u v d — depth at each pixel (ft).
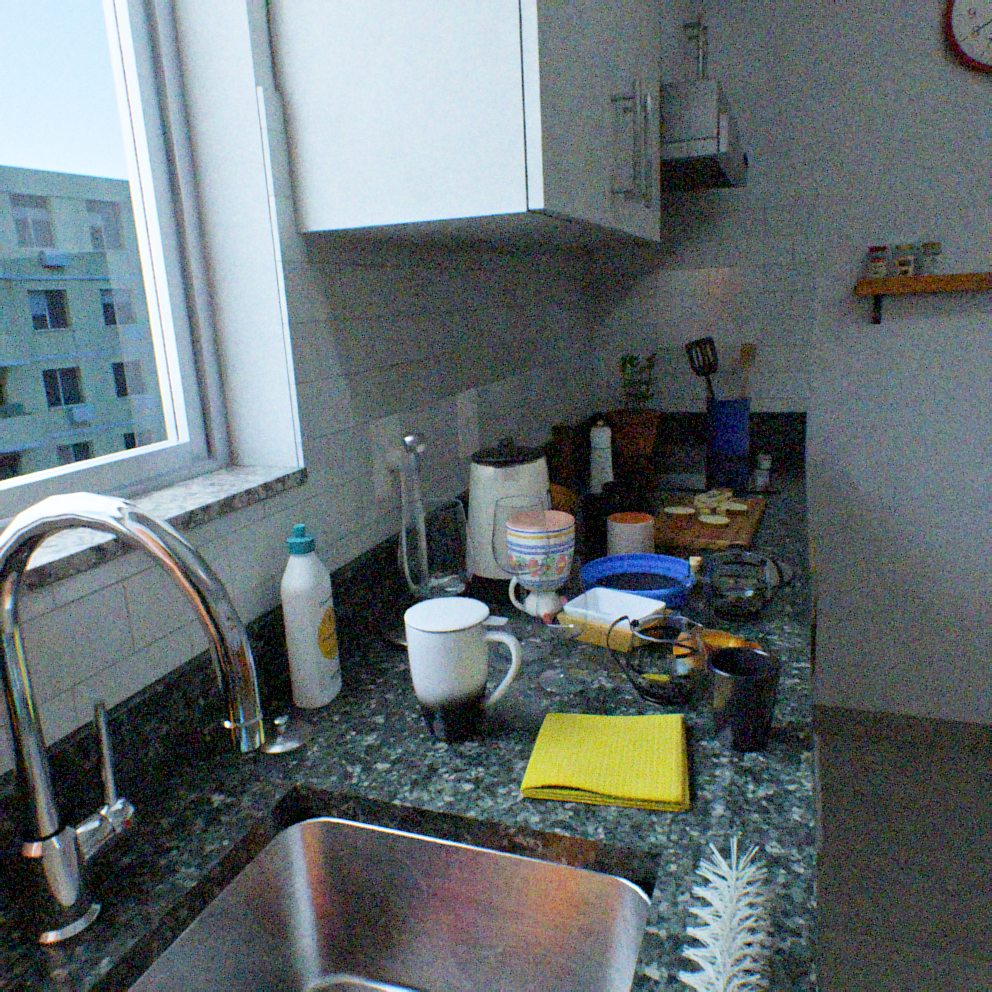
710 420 7.311
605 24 3.695
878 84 6.751
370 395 3.913
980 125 6.576
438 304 4.610
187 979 2.137
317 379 3.476
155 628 2.638
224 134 3.148
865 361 7.293
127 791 2.490
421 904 2.512
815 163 7.052
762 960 1.827
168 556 1.588
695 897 2.027
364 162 3.113
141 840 2.362
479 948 2.463
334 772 2.658
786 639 3.478
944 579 7.504
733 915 1.815
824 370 7.430
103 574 2.430
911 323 7.092
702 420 7.847
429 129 2.993
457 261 4.843
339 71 3.060
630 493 5.141
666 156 5.216
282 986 2.511
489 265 5.341
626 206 4.278
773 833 2.249
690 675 2.902
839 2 6.708
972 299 6.889
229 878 2.304
